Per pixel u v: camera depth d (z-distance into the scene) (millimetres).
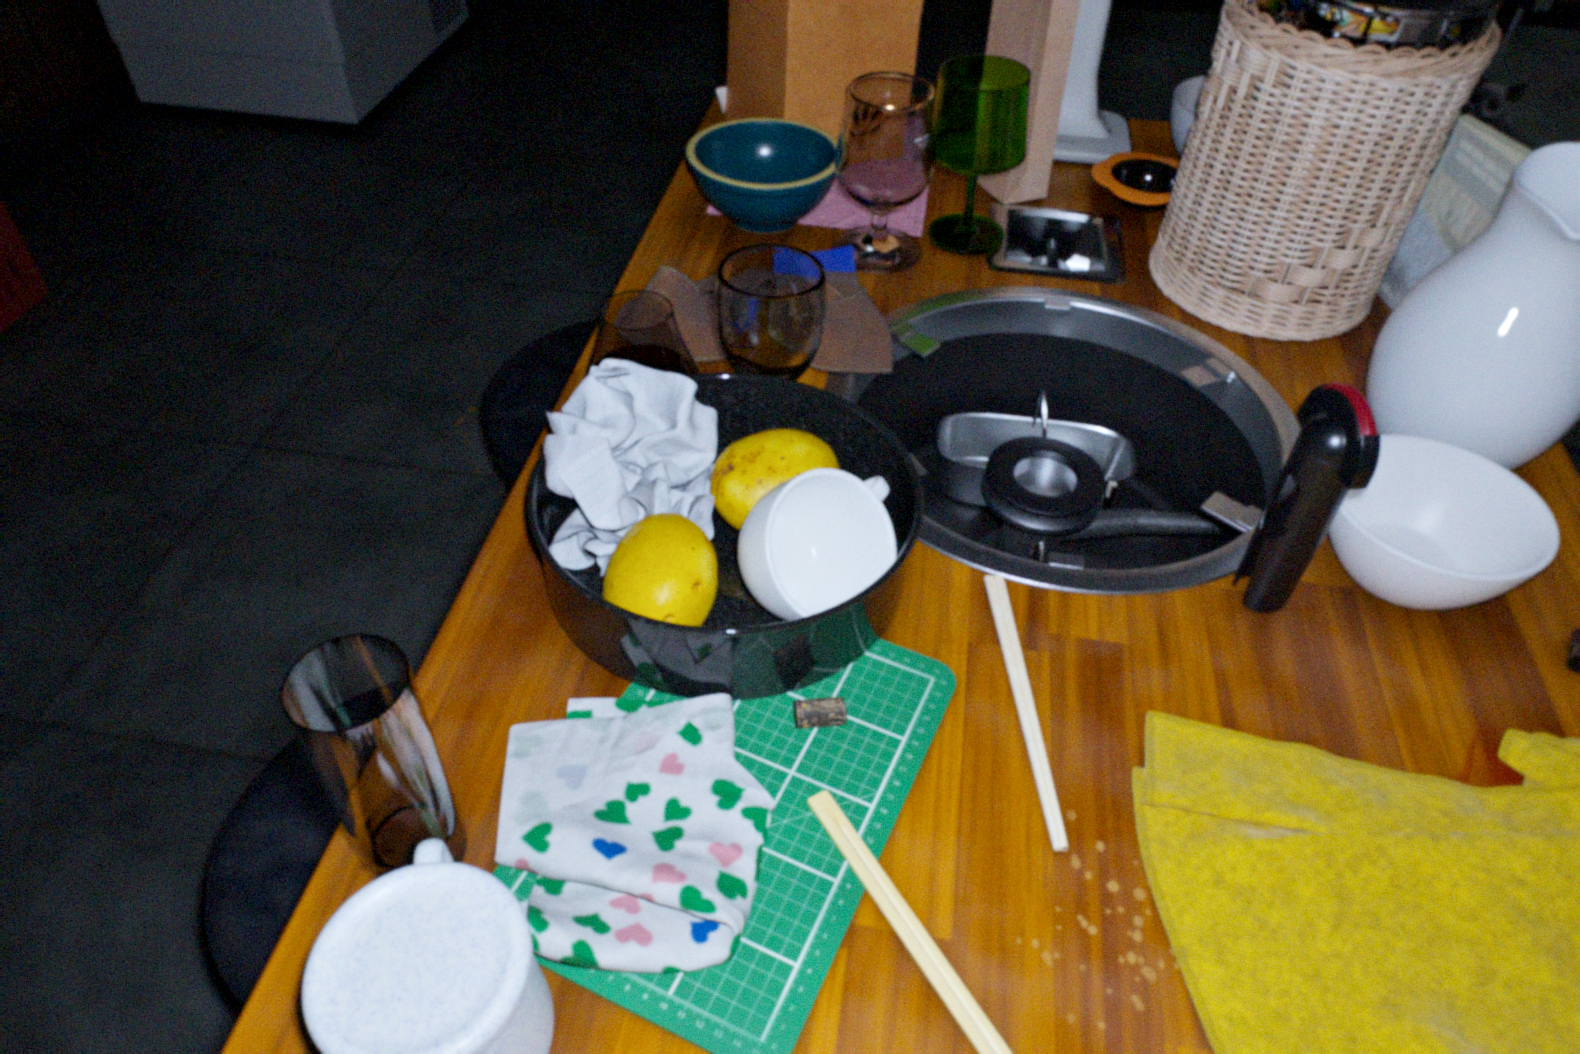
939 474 1064
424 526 1766
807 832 586
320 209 2494
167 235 2390
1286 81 817
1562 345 704
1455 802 607
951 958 542
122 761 1433
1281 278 912
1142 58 3315
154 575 1670
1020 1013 524
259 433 1919
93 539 1721
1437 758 638
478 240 2417
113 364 2049
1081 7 1134
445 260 2353
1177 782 609
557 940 506
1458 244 901
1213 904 564
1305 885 574
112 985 1224
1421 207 943
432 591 1665
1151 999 531
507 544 739
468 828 585
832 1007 523
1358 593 732
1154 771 614
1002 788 614
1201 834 592
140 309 2183
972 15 3535
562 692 652
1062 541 947
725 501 705
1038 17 982
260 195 2532
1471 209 884
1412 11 759
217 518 1764
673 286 877
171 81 2747
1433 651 697
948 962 541
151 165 2620
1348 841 574
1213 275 944
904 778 612
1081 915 561
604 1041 508
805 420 782
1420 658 692
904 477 714
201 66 2705
